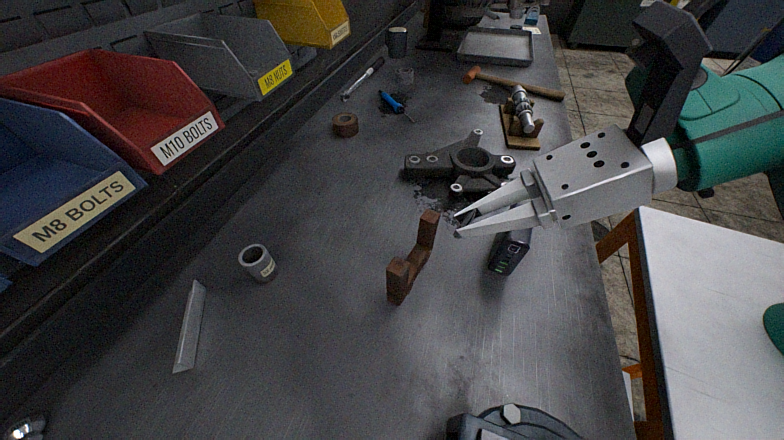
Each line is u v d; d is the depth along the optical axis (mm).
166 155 281
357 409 324
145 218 439
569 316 394
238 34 426
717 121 200
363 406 326
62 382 349
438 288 426
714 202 1761
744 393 324
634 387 1093
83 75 315
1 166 275
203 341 379
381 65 1026
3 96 257
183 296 425
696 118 206
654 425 327
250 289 431
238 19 408
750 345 359
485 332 381
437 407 324
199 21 424
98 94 332
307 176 613
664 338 366
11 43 266
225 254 476
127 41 349
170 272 454
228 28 424
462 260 460
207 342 378
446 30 1337
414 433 309
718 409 314
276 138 664
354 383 342
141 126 336
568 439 289
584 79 3046
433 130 732
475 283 431
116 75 333
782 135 187
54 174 275
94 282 377
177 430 314
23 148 286
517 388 336
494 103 827
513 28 1298
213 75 379
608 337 374
